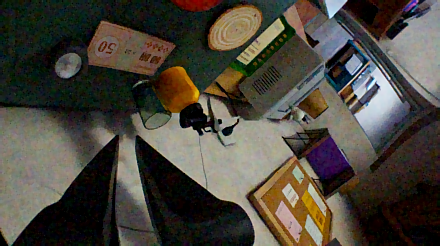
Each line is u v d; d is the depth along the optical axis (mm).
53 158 216
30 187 164
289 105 1031
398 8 1226
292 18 691
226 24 329
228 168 587
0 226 135
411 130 1691
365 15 1929
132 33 238
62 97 239
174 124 541
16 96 172
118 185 296
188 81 356
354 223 1486
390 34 1684
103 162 71
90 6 164
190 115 339
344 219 1243
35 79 175
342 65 4874
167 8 245
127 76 309
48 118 244
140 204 303
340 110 2305
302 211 722
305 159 1435
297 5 1957
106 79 283
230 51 422
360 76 4194
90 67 242
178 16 269
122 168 326
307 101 1259
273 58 829
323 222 810
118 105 353
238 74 844
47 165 199
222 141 660
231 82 870
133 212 281
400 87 1937
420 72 1645
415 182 1644
